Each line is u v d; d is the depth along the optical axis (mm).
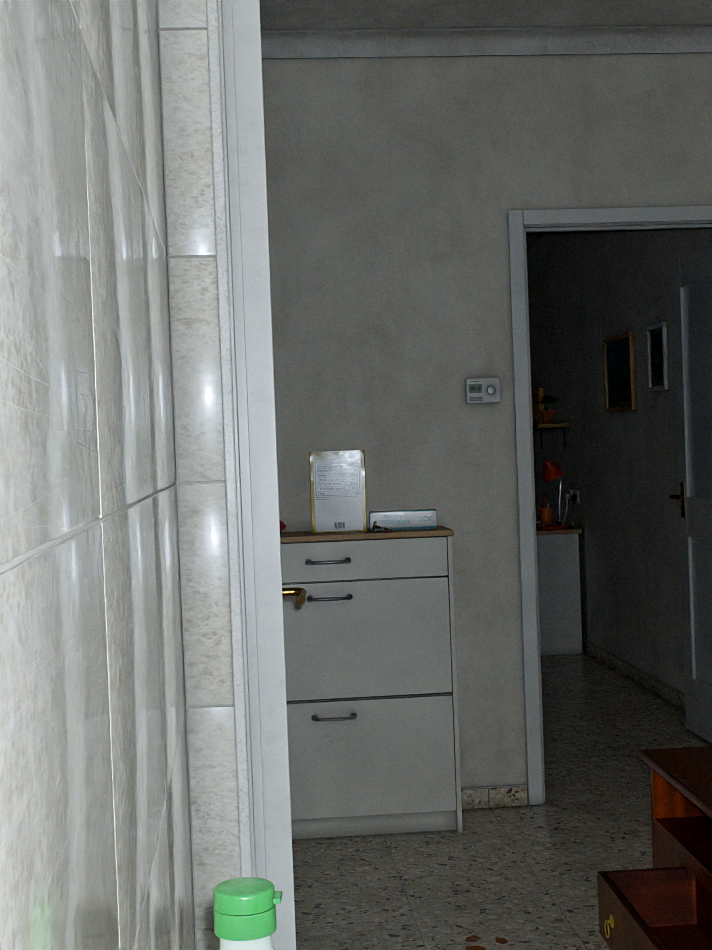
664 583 6427
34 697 445
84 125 672
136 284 986
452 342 4625
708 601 5479
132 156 999
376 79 4585
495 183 4626
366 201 4591
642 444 6691
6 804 387
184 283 1467
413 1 4244
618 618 7247
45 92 532
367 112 4585
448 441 4631
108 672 685
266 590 1593
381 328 4604
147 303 1101
